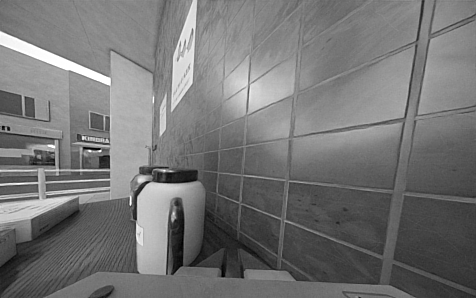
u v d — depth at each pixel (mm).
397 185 74
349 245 90
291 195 124
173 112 534
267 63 149
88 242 169
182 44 433
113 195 1191
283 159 132
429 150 66
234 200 197
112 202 341
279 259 134
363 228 85
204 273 51
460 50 60
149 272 115
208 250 162
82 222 224
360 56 87
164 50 734
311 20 112
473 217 57
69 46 1074
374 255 81
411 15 71
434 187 65
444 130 63
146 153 1376
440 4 64
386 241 77
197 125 320
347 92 92
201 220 149
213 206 250
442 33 64
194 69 341
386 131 77
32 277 116
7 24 915
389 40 77
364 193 85
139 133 1308
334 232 97
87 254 147
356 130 88
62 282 112
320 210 105
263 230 151
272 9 144
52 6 798
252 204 166
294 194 122
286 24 131
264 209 150
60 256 143
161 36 835
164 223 113
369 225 83
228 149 211
